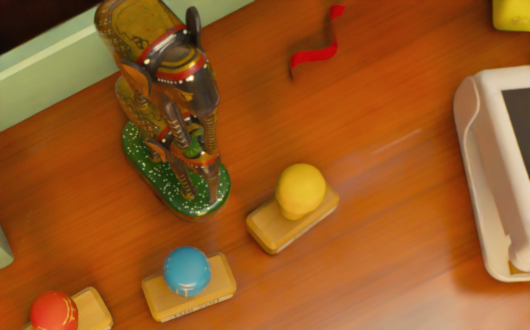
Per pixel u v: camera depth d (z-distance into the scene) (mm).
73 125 461
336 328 394
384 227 406
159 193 425
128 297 420
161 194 423
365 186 415
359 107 431
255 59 452
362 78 436
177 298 395
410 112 424
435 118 420
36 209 447
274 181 426
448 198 405
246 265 414
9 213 450
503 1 408
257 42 456
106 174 446
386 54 438
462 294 388
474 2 438
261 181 427
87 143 455
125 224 434
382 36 442
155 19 302
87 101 464
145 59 301
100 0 521
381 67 436
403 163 415
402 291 394
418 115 423
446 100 422
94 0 518
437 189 408
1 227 448
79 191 446
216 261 397
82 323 400
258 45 455
